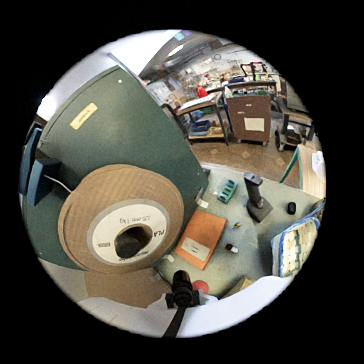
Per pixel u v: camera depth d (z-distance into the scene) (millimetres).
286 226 127
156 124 159
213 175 401
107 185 73
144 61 947
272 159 774
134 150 148
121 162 138
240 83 883
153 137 164
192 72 2107
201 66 1743
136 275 252
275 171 707
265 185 234
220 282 170
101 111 88
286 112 269
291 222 117
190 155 251
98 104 80
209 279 196
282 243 76
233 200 297
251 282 99
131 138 138
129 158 146
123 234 91
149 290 201
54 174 58
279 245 83
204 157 1569
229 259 204
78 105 58
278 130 626
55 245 57
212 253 242
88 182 59
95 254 69
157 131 166
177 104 3193
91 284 99
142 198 103
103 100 82
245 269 152
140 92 113
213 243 259
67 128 61
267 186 227
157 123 160
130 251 82
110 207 79
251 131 857
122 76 77
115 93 88
